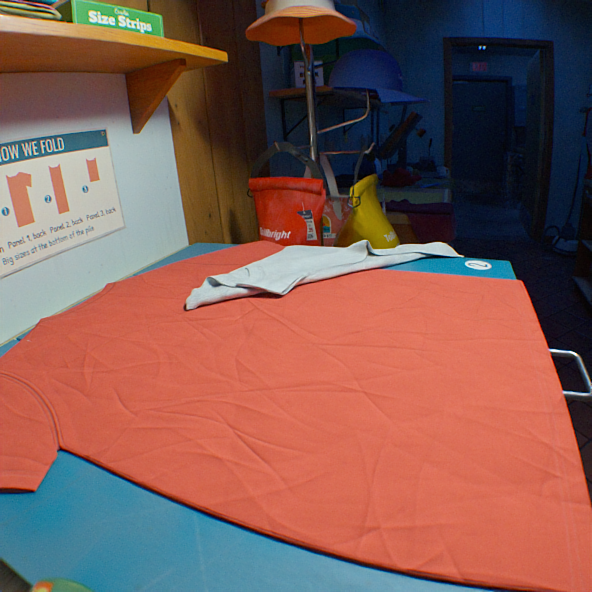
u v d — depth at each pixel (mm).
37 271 582
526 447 259
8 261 527
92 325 512
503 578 172
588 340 1938
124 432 312
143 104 703
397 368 375
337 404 332
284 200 961
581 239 2432
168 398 354
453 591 174
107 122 676
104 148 678
